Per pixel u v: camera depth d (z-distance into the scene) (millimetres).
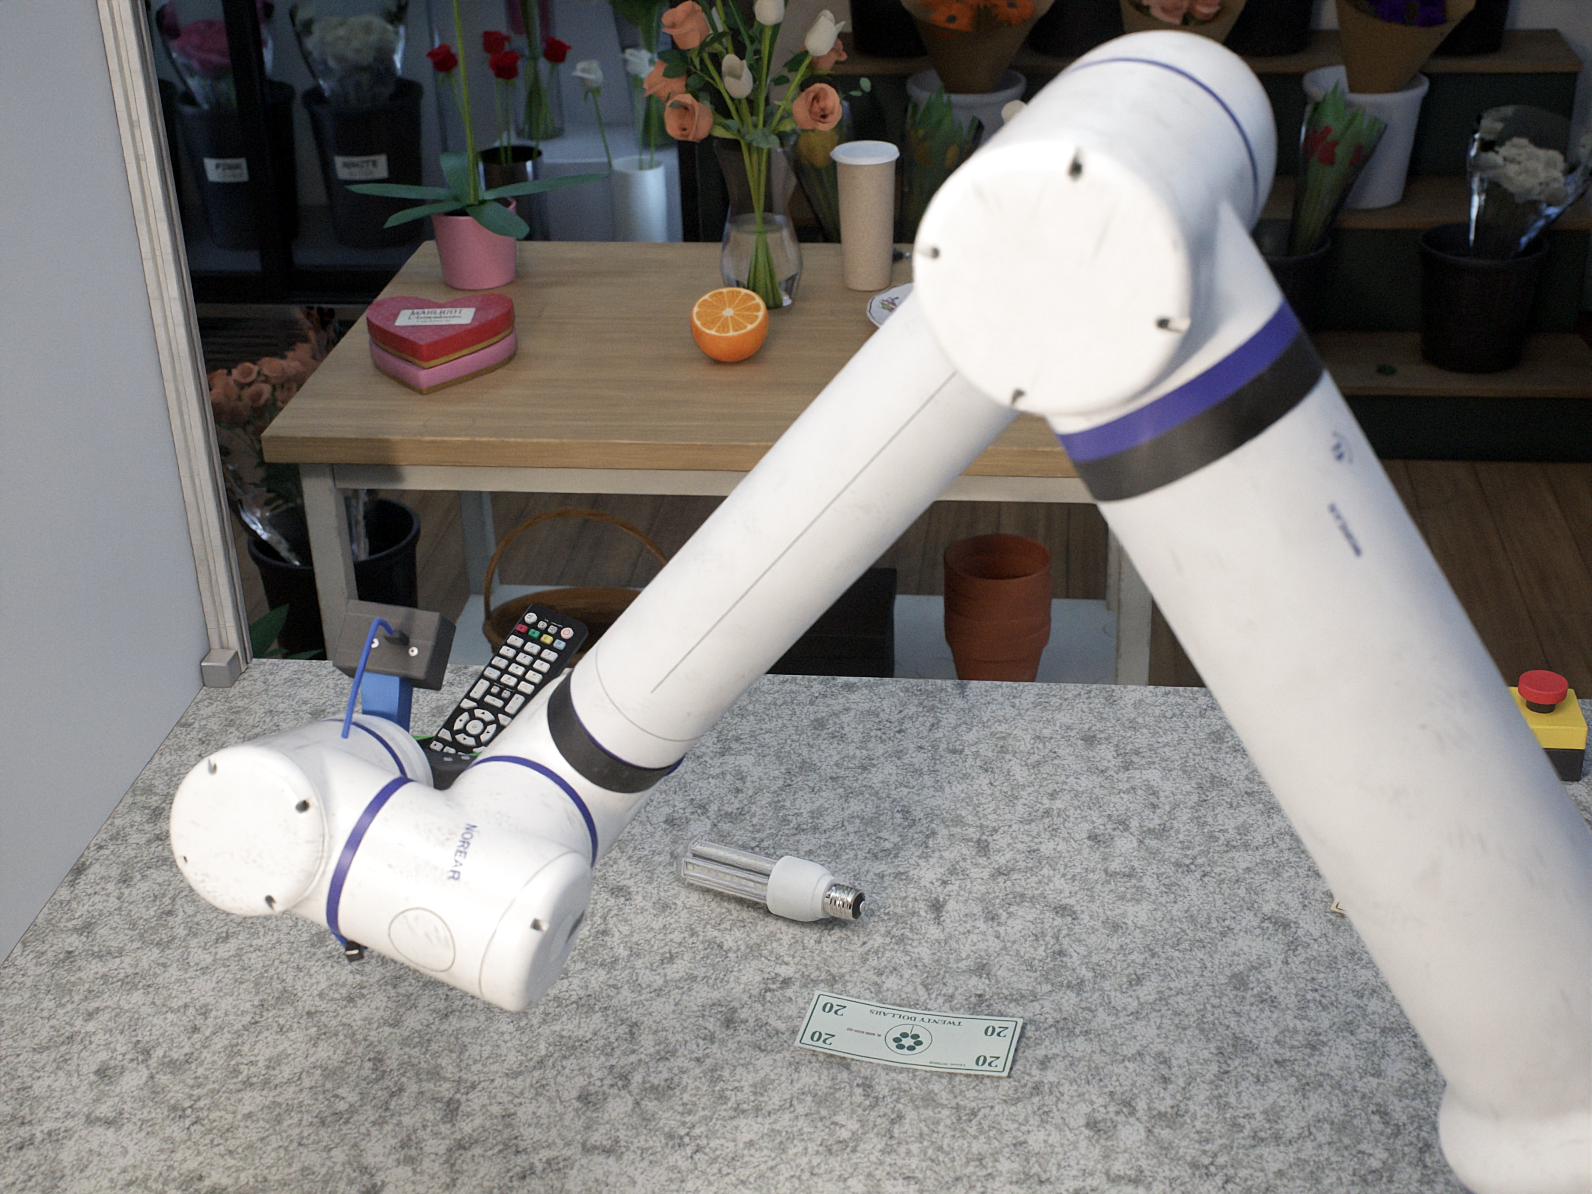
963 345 936
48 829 1792
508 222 2975
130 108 1885
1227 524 947
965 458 1178
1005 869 1793
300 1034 1632
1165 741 1963
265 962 1713
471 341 2771
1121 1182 1466
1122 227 888
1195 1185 1461
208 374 3358
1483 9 4521
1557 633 3686
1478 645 997
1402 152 4419
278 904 1274
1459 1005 1014
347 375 2819
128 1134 1539
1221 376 931
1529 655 3623
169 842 1868
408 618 1433
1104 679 3193
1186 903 1744
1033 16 4365
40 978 1703
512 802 1304
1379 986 1643
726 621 1253
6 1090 1586
